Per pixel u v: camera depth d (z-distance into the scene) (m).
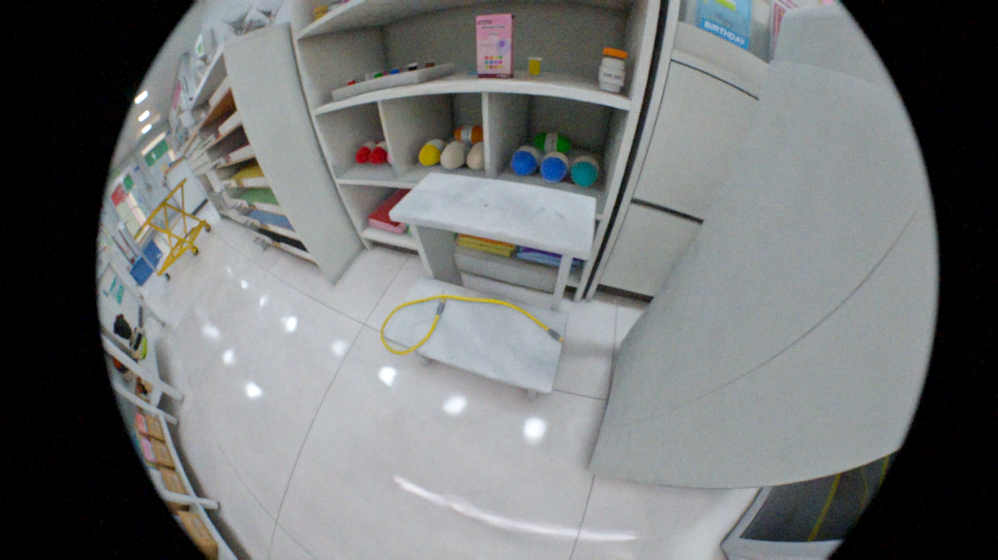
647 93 0.362
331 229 0.753
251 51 0.198
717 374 0.194
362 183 0.660
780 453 0.073
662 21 0.235
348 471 0.426
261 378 0.534
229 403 0.426
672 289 0.404
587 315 0.782
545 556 0.328
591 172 0.557
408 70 0.456
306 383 0.567
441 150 0.649
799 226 0.117
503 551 0.338
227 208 0.866
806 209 0.108
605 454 0.404
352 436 0.495
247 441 0.370
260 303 0.735
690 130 0.348
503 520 0.397
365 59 0.558
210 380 0.444
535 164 0.603
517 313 0.542
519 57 0.597
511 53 0.392
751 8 0.129
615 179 0.465
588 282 0.836
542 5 0.446
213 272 0.827
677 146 0.382
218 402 0.405
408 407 0.574
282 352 0.616
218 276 0.810
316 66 0.403
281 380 0.551
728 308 0.214
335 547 0.256
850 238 0.060
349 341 0.683
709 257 0.289
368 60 0.572
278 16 0.377
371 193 0.870
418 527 0.362
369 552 0.279
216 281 0.784
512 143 0.668
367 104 0.674
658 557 0.281
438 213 0.428
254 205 0.627
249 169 0.616
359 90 0.473
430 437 0.528
